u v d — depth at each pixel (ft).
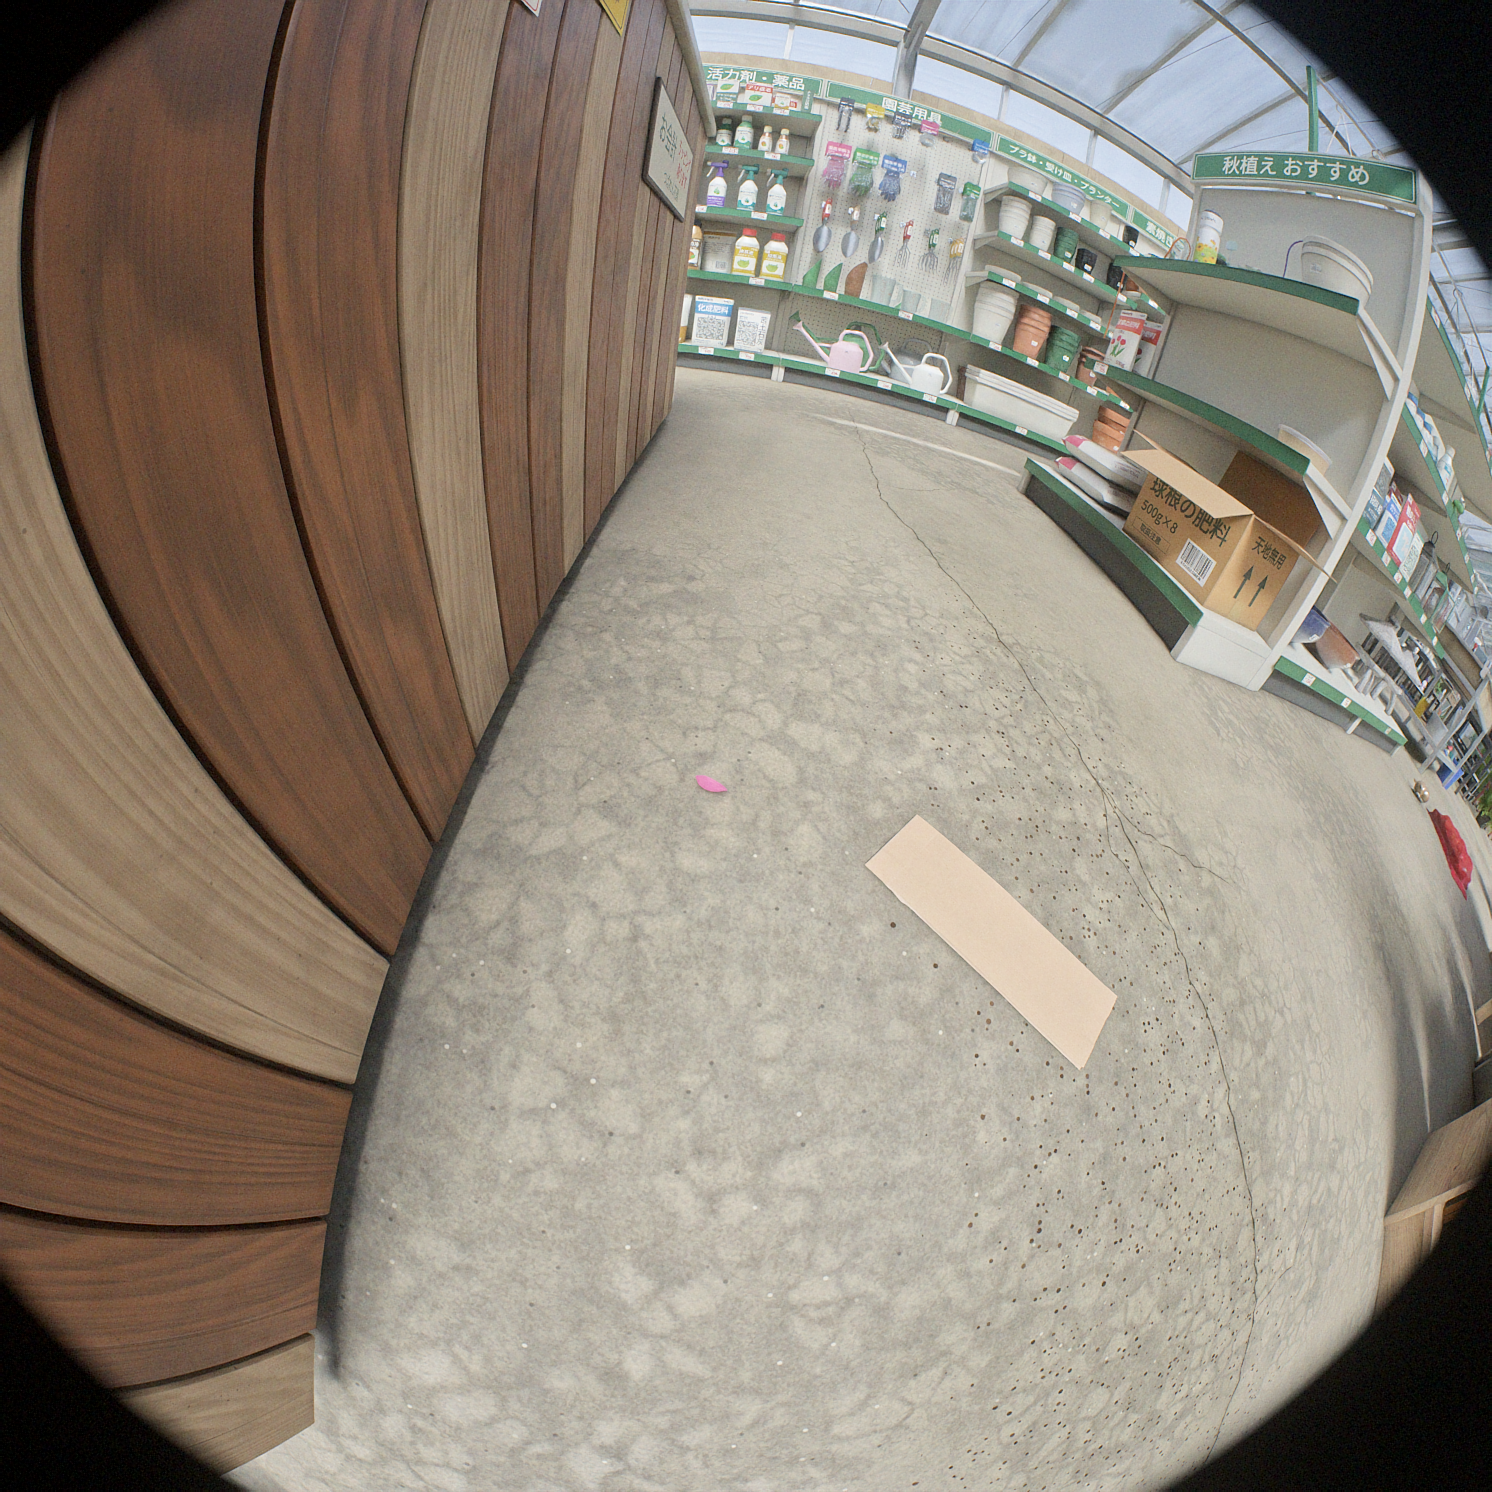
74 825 0.209
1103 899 1.246
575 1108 0.801
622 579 2.098
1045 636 2.314
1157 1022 0.942
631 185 1.283
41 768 0.173
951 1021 0.991
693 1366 0.416
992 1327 0.424
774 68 3.648
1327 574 1.558
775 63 3.560
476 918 1.053
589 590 2.013
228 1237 0.220
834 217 5.642
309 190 0.248
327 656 0.615
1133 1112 0.765
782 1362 0.424
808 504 2.993
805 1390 0.366
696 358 6.789
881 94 3.640
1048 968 1.075
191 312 0.211
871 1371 0.389
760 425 4.400
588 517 2.033
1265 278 1.064
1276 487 2.007
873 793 1.459
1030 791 1.535
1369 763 2.374
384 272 0.454
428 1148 0.676
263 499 0.420
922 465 4.341
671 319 3.019
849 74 3.559
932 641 2.080
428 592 0.881
